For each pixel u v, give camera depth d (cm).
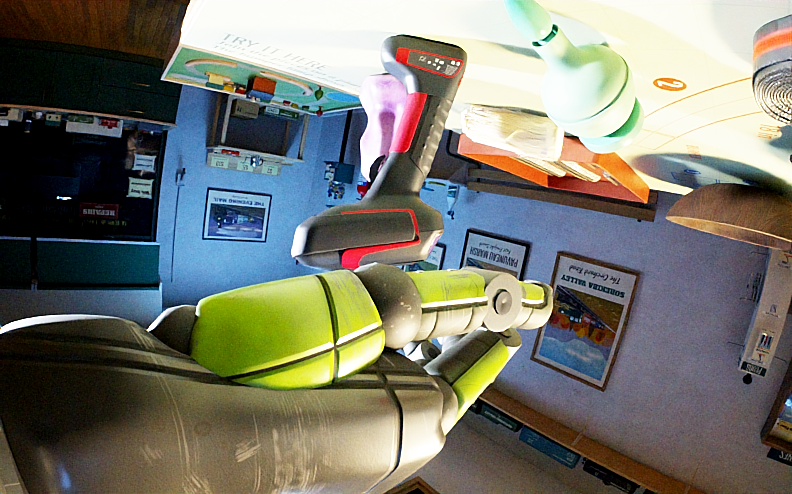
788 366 120.6
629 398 189.4
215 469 5.3
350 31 26.1
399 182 27.2
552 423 221.0
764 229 31.3
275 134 428.0
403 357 8.7
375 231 26.1
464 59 25.7
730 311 150.0
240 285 443.8
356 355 7.3
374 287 8.2
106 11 169.1
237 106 344.2
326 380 6.9
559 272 229.5
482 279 9.9
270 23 25.7
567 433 209.8
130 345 5.3
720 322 153.8
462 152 58.1
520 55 24.9
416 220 26.7
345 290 7.8
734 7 10.7
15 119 208.0
